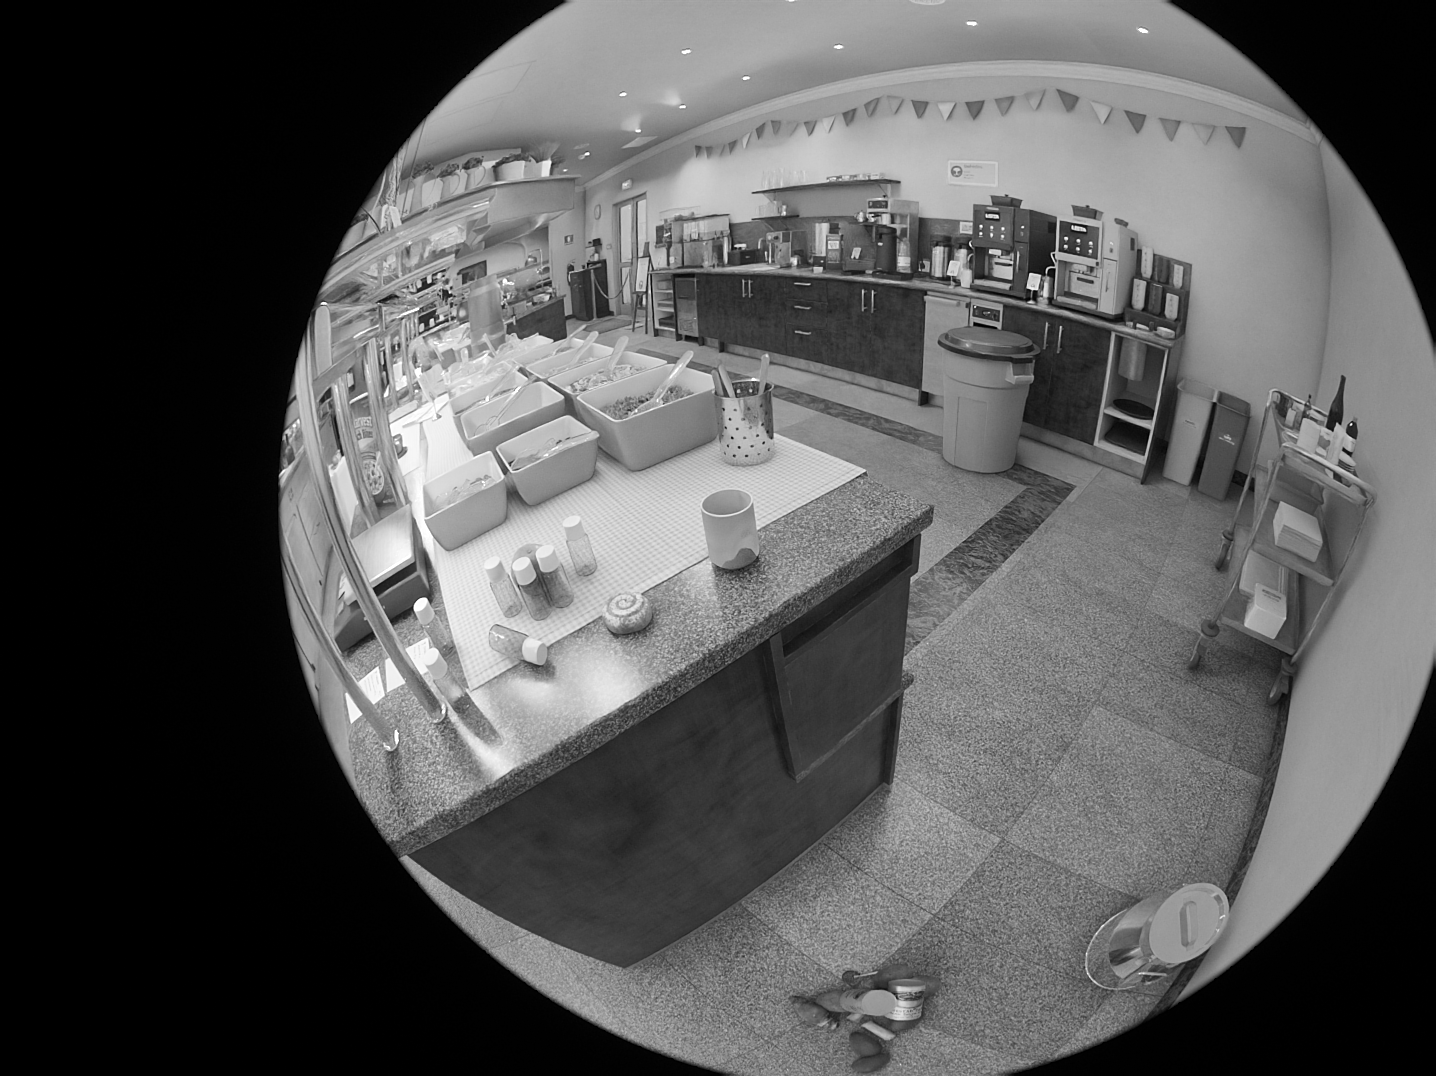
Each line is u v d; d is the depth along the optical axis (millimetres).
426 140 1437
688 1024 535
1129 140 2341
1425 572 483
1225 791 1090
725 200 5082
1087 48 1802
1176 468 2839
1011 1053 463
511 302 4283
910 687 1620
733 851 805
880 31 2107
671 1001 597
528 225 5064
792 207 4527
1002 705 1542
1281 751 1061
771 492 870
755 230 4967
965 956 800
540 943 617
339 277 165
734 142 4566
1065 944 782
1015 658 1719
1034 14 1492
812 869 1050
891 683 982
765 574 687
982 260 3116
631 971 654
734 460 942
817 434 3293
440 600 572
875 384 4020
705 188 5213
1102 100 2274
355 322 316
